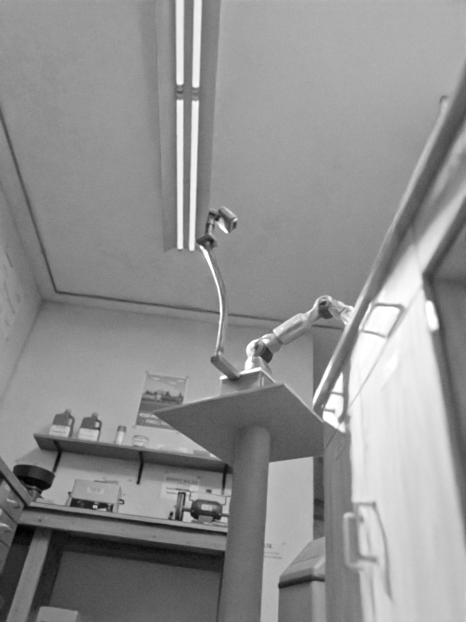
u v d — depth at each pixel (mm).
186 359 4198
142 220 3577
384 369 1000
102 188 3386
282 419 1629
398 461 864
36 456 3635
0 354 3753
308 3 2365
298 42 2508
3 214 3522
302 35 2480
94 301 4400
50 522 2796
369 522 974
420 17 2360
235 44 2549
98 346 4217
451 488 664
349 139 2898
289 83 2678
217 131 2951
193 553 3282
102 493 3035
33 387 3956
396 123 2790
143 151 3117
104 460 3651
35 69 2772
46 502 2838
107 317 4397
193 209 3318
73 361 4117
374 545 930
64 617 2666
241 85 2715
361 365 1169
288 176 3145
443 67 2527
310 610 2177
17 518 2628
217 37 2430
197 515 3045
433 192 859
